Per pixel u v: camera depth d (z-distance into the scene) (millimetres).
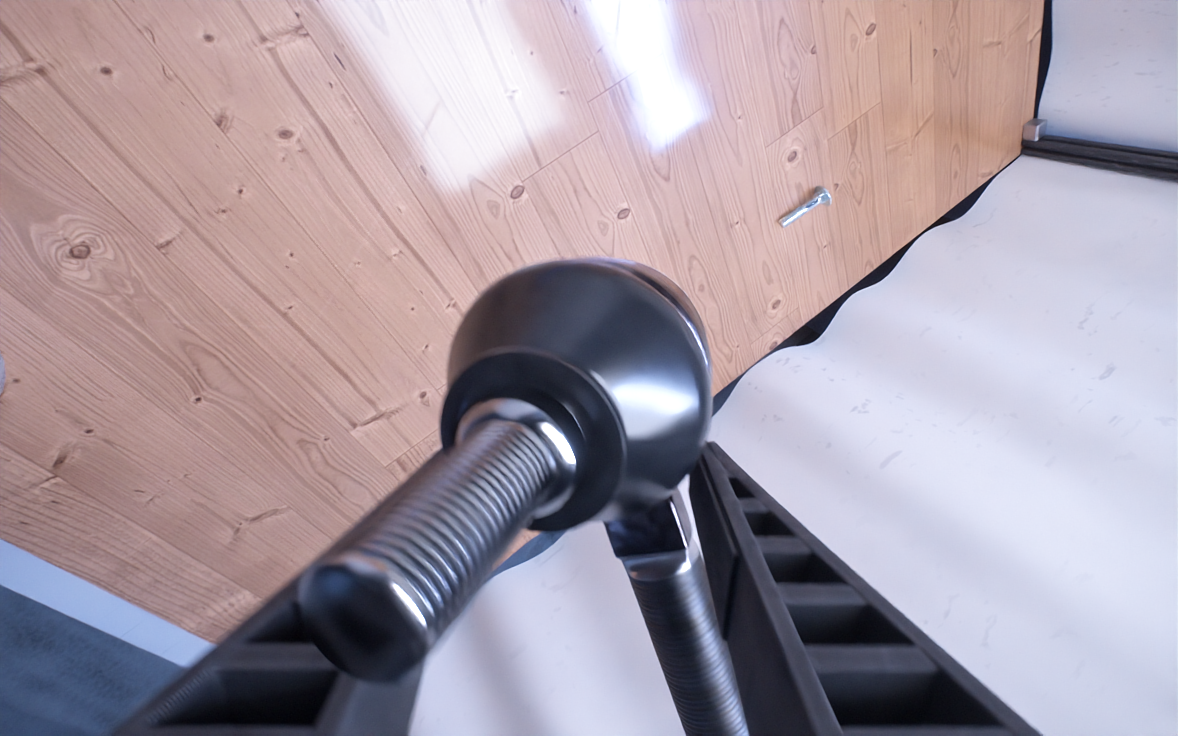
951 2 588
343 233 411
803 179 597
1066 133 731
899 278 725
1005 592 451
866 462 557
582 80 444
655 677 513
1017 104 711
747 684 87
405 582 57
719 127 521
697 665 137
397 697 80
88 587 436
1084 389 537
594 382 91
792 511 578
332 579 57
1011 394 561
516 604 603
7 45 296
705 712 141
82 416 384
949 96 647
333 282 422
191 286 381
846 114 586
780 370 671
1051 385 548
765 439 638
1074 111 705
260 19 339
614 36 441
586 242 508
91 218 342
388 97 387
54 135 319
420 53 385
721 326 634
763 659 80
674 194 530
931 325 646
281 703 72
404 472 522
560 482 89
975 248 688
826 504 563
